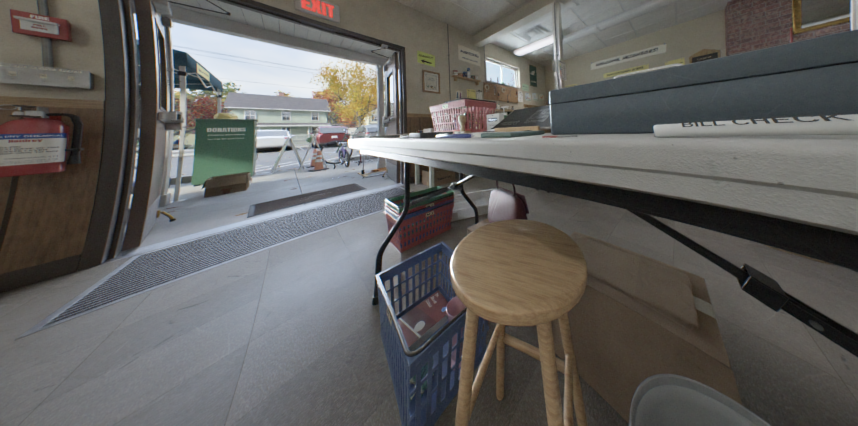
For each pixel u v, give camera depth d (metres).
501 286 0.370
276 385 0.705
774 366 0.713
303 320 0.892
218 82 4.339
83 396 0.822
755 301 0.918
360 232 1.558
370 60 4.358
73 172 1.576
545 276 0.390
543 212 1.730
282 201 2.500
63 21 1.577
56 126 1.499
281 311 0.953
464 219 1.660
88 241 1.597
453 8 3.136
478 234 0.550
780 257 1.203
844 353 0.783
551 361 0.359
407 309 0.848
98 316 1.147
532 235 0.534
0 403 0.875
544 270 0.405
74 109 1.586
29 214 1.522
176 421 0.692
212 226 1.994
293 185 3.321
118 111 1.651
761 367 0.705
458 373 0.651
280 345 0.815
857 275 1.135
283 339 0.833
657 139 0.172
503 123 0.712
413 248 1.292
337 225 1.714
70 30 1.605
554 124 0.385
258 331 0.885
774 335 0.799
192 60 3.270
